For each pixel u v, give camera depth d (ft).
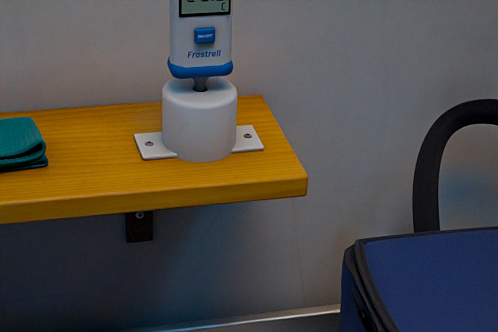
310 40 3.803
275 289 4.289
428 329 3.412
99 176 3.407
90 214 3.362
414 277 3.599
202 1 3.296
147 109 3.722
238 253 4.166
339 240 4.247
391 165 4.134
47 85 3.658
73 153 3.494
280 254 4.214
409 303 3.499
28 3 3.508
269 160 3.531
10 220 3.308
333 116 3.972
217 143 3.483
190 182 3.412
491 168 4.250
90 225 3.956
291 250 4.217
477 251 3.726
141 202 3.383
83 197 3.329
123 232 4.002
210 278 4.192
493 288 3.580
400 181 4.180
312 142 4.004
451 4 3.864
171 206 3.415
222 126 3.464
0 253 3.925
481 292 3.560
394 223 4.269
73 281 4.054
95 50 3.637
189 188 3.400
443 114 3.928
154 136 3.570
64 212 3.337
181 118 3.434
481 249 3.736
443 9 3.866
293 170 3.496
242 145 3.561
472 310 3.490
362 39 3.848
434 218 3.922
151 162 3.482
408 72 3.956
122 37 3.637
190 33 3.340
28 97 3.663
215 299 4.245
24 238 3.918
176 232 4.055
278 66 3.823
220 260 4.162
